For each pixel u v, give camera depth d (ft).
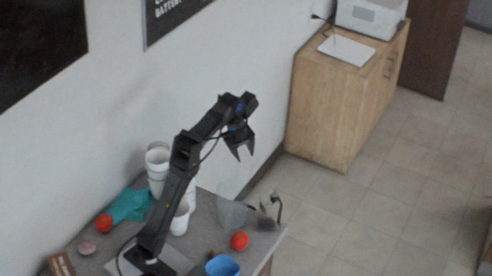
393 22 11.682
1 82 4.522
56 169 6.057
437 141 13.345
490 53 16.702
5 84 4.572
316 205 11.622
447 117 14.085
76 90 5.901
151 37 6.731
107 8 5.860
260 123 11.033
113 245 6.734
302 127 12.185
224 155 10.029
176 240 6.847
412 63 14.461
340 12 12.034
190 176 6.118
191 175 6.132
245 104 6.569
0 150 5.188
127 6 6.148
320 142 12.165
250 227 7.059
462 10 12.994
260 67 10.063
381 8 11.520
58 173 6.112
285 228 7.076
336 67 11.028
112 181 7.143
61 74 5.600
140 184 7.519
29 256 6.121
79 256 6.578
